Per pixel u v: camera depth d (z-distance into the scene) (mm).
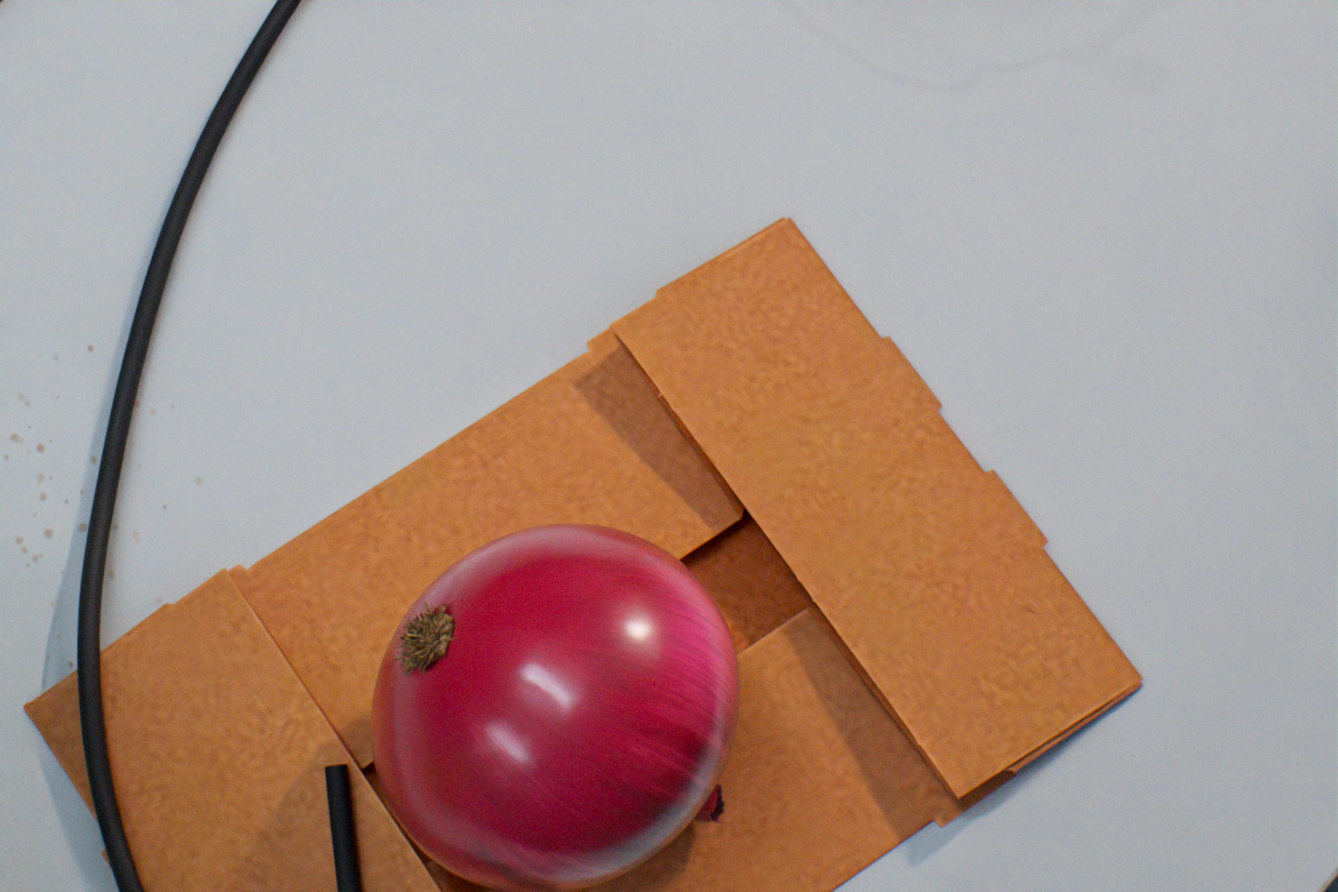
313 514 796
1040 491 801
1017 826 770
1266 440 807
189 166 825
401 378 810
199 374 809
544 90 840
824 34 848
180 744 766
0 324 813
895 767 772
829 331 812
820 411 801
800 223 827
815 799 769
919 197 831
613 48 845
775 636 780
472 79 841
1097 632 785
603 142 835
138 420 804
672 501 793
